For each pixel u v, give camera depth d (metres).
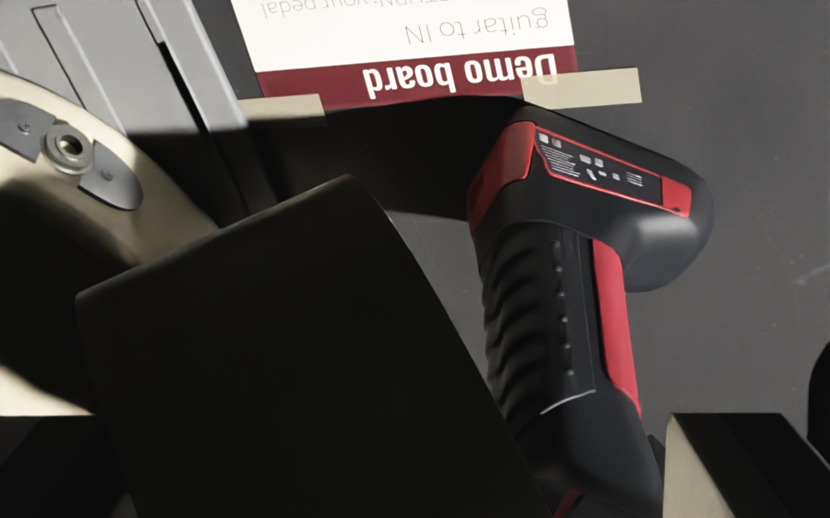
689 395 0.529
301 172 0.479
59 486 0.089
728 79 0.436
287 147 0.473
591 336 0.400
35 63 0.457
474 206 0.452
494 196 0.435
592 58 0.436
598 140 0.446
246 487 0.082
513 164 0.432
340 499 0.081
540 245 0.415
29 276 0.454
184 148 0.473
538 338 0.396
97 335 0.092
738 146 0.452
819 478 0.090
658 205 0.438
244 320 0.089
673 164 0.453
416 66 0.445
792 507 0.085
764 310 0.497
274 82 0.455
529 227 0.420
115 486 0.096
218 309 0.090
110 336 0.092
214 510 0.082
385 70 0.448
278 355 0.087
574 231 0.422
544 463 0.373
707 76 0.436
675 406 0.534
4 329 0.472
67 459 0.094
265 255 0.094
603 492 0.367
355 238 0.092
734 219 0.472
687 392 0.528
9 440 0.098
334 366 0.085
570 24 0.429
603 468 0.373
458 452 0.082
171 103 0.461
